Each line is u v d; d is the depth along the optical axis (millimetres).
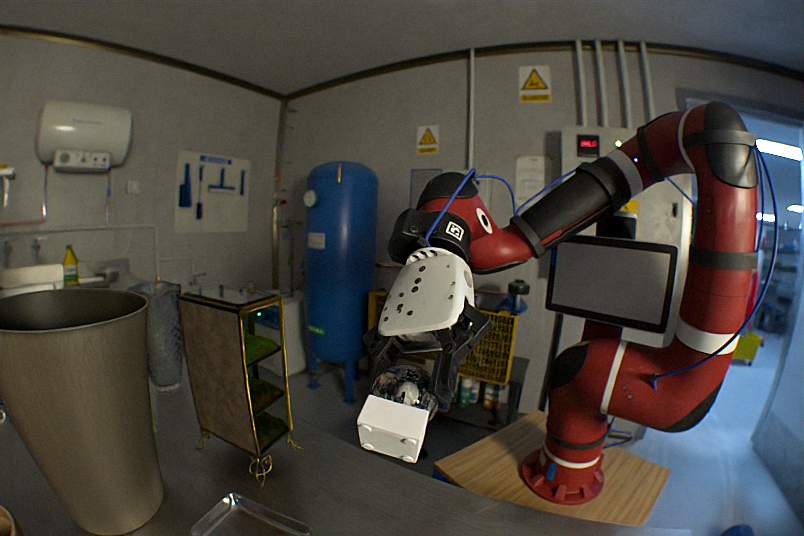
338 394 2111
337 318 1896
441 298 324
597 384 433
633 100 1364
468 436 1688
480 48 1730
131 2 912
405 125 2088
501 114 1764
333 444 513
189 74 1798
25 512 143
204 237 2190
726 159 249
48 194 1108
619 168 425
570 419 525
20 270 962
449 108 1921
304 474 426
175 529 258
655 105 1302
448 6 1326
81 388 195
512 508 366
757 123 1484
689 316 330
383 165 2203
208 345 392
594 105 1484
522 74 1660
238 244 2483
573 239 567
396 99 2102
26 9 513
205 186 2127
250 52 1754
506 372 1494
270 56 1849
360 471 449
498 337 1462
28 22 604
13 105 761
